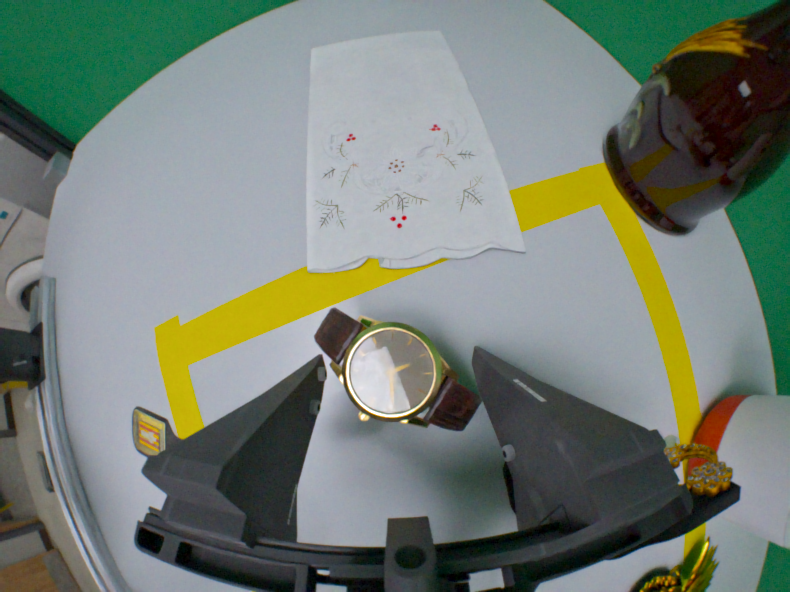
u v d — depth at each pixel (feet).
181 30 0.755
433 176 0.590
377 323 0.374
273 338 0.580
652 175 0.456
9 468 3.414
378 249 0.570
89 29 0.442
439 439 0.518
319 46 0.763
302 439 0.323
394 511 0.496
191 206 0.669
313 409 0.347
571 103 0.640
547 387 0.275
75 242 0.726
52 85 0.515
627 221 0.563
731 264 0.510
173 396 0.574
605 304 0.535
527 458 0.263
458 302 0.564
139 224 0.685
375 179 0.598
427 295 0.571
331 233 0.588
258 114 0.712
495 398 0.339
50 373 0.597
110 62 0.662
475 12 0.759
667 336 0.504
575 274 0.553
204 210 0.661
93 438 0.571
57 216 0.792
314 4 0.854
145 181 0.720
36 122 0.569
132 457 0.552
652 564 0.381
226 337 0.589
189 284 0.624
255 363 0.574
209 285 0.617
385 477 0.512
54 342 0.648
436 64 0.659
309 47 0.767
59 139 0.758
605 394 0.501
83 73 0.602
